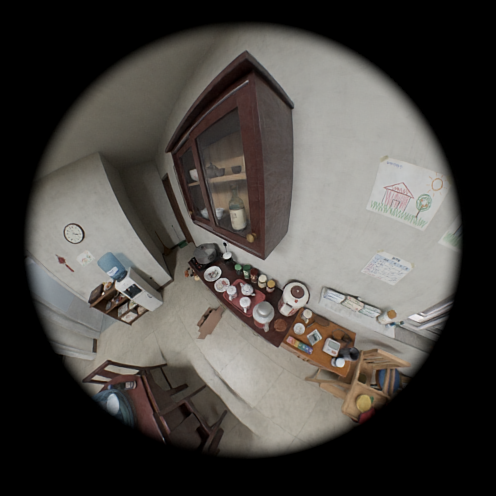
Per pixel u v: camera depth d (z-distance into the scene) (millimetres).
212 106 168
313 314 690
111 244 919
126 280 947
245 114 153
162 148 1095
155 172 1878
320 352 430
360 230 274
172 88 274
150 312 1358
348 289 404
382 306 254
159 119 569
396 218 151
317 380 416
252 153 211
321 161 265
